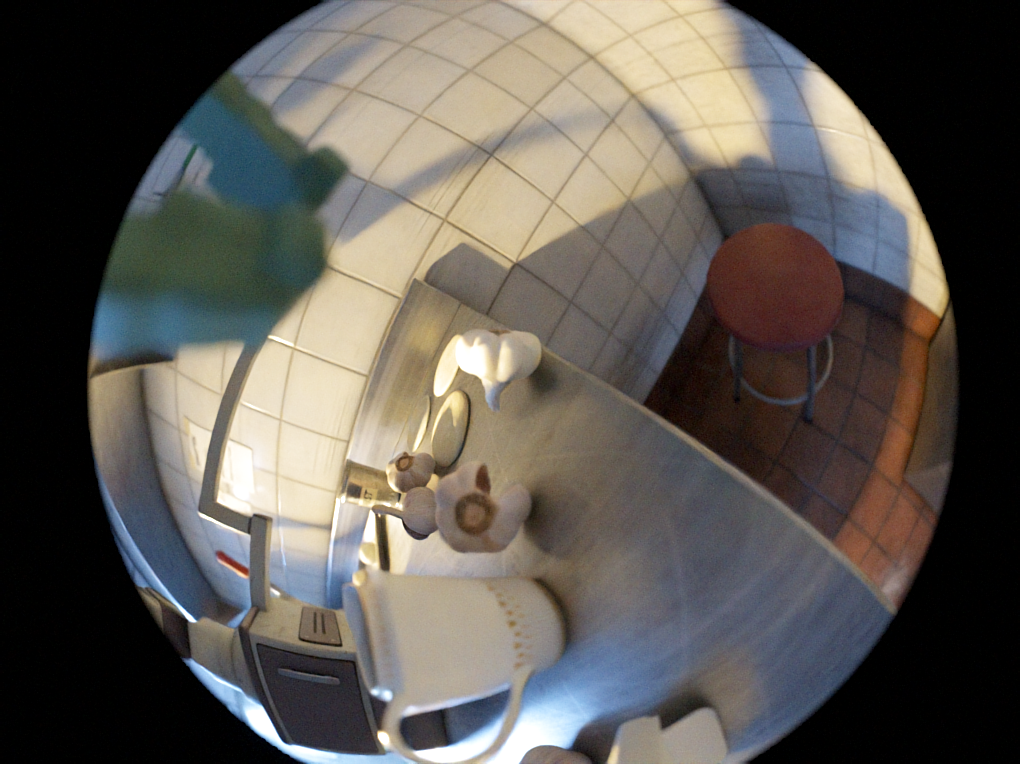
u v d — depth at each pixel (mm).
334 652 126
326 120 191
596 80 310
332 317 358
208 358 247
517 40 207
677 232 592
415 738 78
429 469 273
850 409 350
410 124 264
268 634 90
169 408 198
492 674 64
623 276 576
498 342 162
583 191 444
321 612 203
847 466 321
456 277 426
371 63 151
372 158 271
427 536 233
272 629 103
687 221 592
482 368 163
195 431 254
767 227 322
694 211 588
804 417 484
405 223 349
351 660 131
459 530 127
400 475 251
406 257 375
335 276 334
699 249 659
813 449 435
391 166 292
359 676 123
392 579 83
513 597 102
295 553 478
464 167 342
